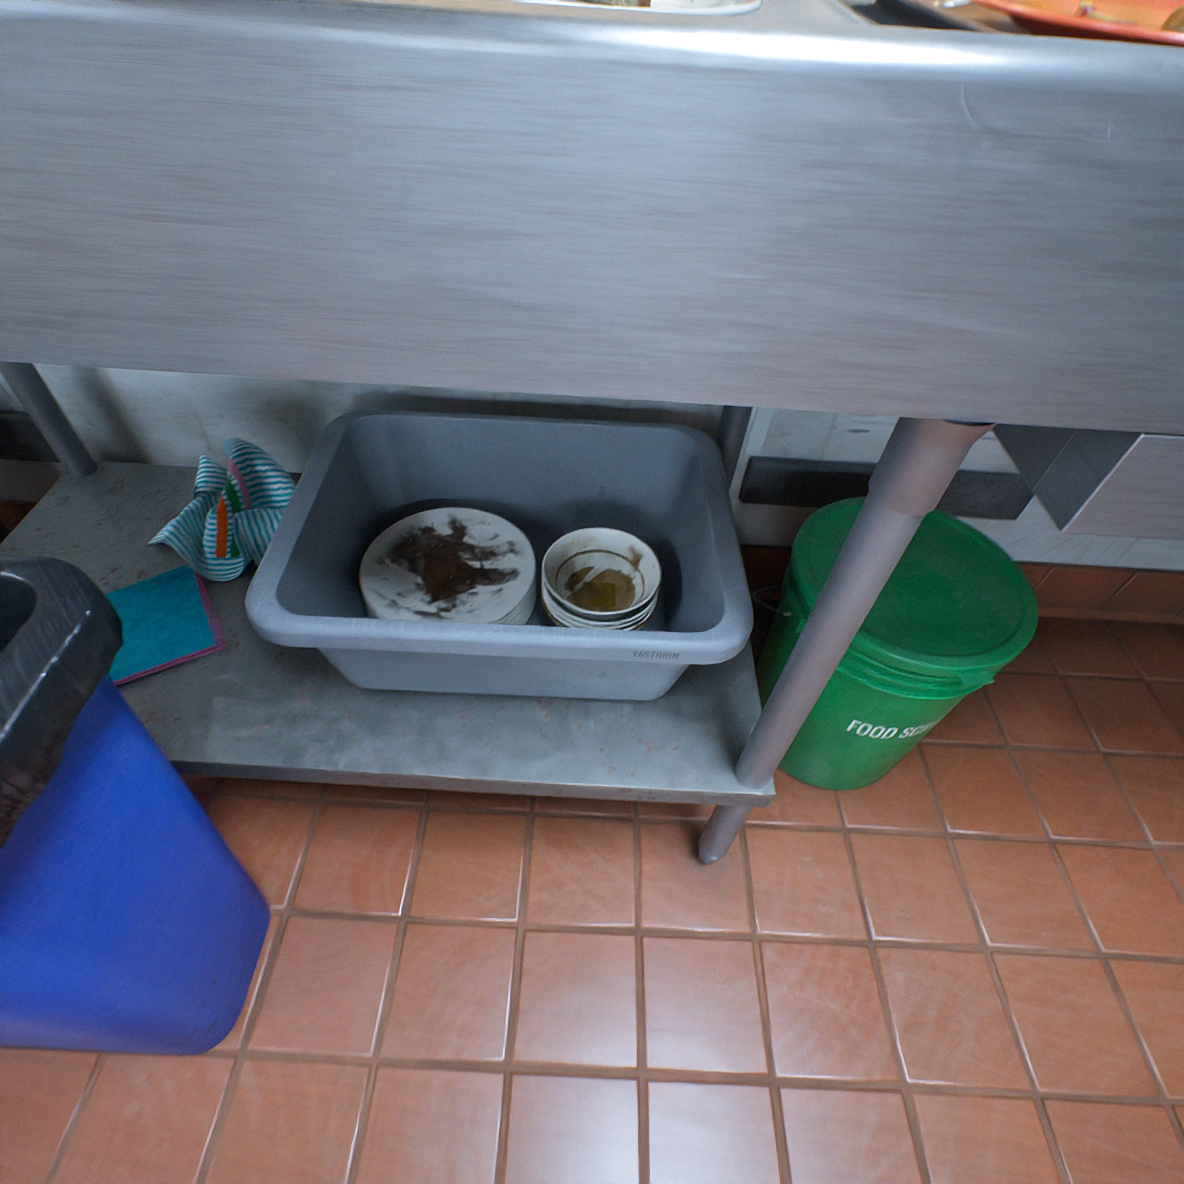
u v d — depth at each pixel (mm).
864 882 954
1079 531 437
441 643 664
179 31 260
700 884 943
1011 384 359
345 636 659
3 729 378
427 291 333
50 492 1034
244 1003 821
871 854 982
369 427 908
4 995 454
